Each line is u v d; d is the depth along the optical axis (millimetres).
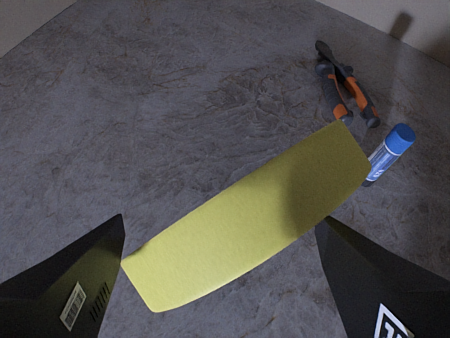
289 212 97
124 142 357
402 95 490
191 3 522
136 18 478
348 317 98
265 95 431
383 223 358
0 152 323
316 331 284
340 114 400
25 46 413
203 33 481
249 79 442
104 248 103
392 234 352
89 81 395
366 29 580
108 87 395
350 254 96
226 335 271
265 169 99
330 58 481
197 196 338
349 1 572
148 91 401
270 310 289
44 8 426
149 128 372
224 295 290
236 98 419
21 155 326
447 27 521
